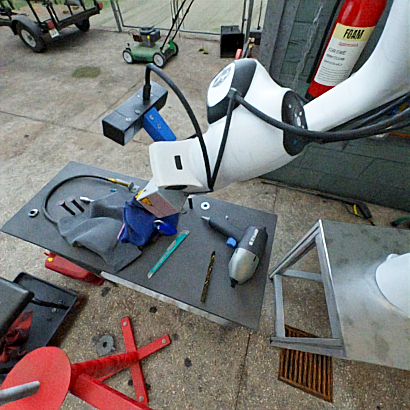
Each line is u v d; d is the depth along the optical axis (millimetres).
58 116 2324
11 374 453
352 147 1233
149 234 506
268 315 1117
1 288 849
